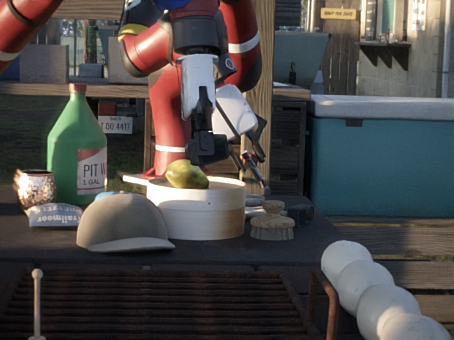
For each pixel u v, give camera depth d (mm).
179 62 1763
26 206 2296
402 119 3262
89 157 2429
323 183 3239
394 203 3265
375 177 3249
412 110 3230
